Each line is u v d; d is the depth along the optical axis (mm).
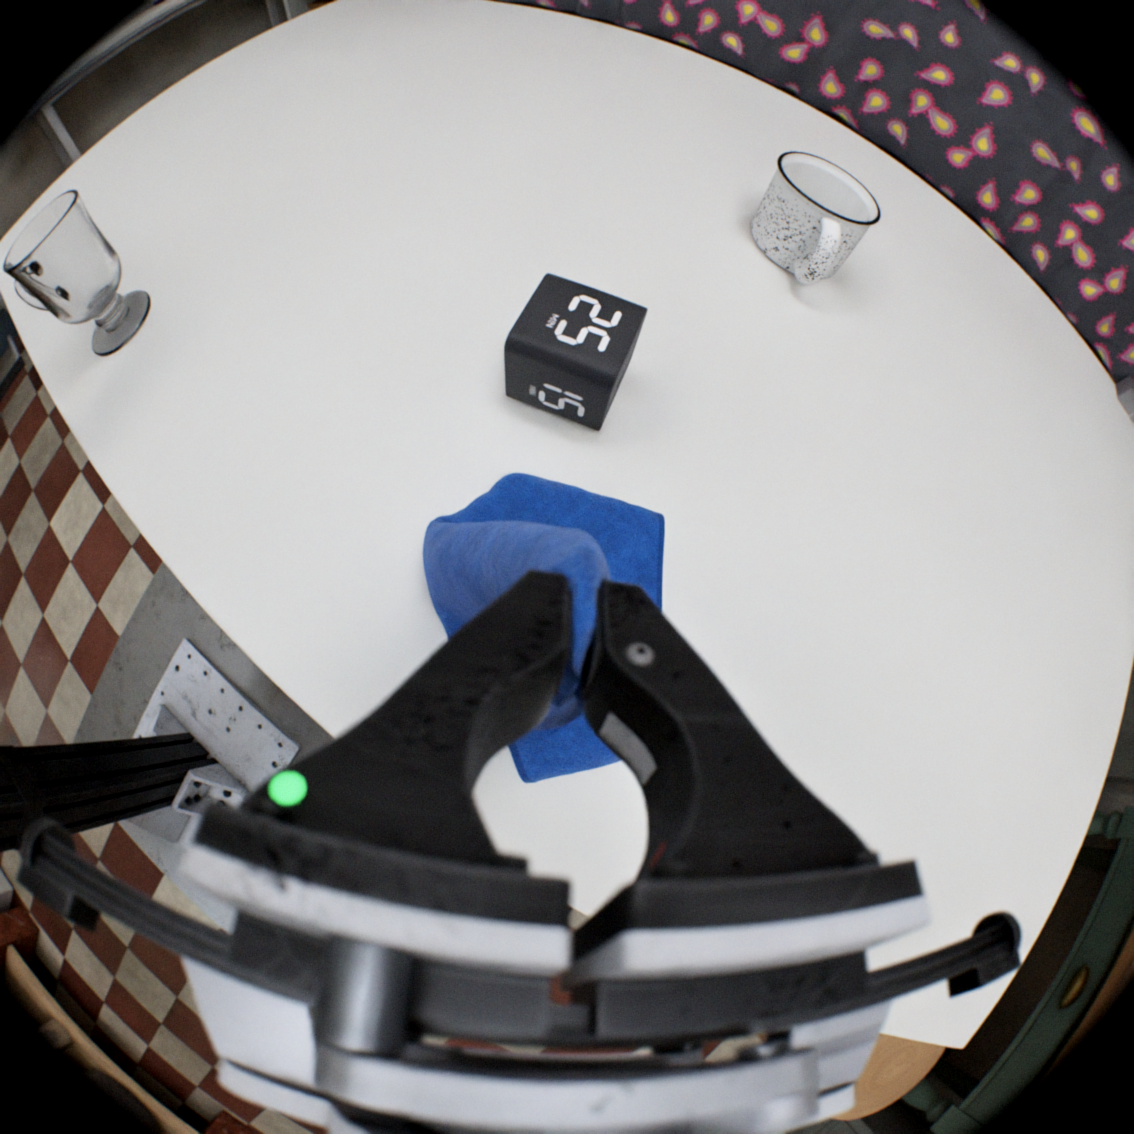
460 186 342
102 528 1018
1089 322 392
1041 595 308
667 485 295
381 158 348
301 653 258
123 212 328
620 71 416
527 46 424
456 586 197
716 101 415
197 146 355
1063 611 308
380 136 357
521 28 444
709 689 85
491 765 255
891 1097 448
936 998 228
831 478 307
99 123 814
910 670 284
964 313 369
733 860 59
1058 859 258
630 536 278
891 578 296
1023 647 296
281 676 254
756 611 283
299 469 280
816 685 277
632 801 256
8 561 956
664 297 327
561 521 274
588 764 243
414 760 65
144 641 544
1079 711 289
